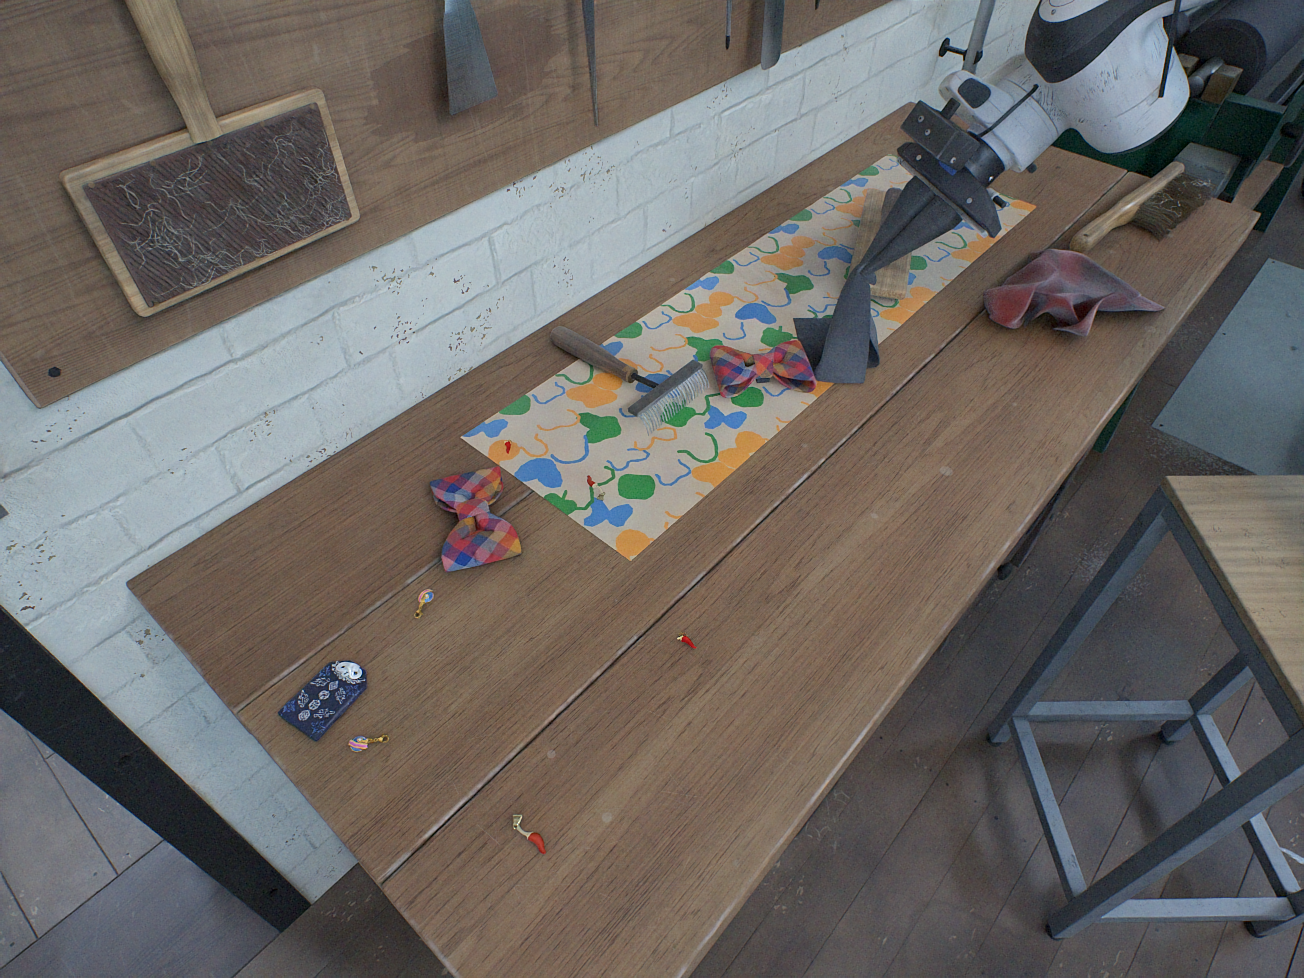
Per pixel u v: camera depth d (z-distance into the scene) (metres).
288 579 0.812
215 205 0.648
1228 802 0.963
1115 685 1.714
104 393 0.705
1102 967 1.363
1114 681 1.722
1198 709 1.517
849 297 0.967
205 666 0.746
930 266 1.193
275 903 1.320
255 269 0.729
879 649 0.761
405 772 0.680
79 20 0.546
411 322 0.925
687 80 1.039
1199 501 1.044
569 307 1.125
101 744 0.888
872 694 0.730
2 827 1.509
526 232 0.990
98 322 0.652
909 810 1.538
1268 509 1.035
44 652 0.780
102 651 0.836
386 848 0.639
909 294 1.146
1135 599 1.863
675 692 0.730
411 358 0.952
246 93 0.649
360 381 0.912
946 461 0.927
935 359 1.050
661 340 1.073
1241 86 1.642
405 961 1.364
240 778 1.104
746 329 1.089
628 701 0.724
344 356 0.878
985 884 1.450
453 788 0.671
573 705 0.722
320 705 0.710
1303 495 1.051
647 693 0.730
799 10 1.142
